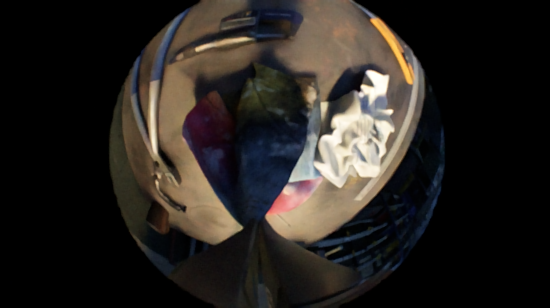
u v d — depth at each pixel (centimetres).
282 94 12.1
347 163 14.2
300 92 12.5
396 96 13.1
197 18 5.9
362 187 24.1
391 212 139.6
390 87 12.5
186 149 16.6
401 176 180.5
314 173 13.8
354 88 13.3
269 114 11.2
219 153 14.0
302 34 9.7
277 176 8.8
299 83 12.4
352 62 11.3
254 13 6.7
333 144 14.9
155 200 25.4
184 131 10.4
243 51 10.7
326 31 9.2
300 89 12.5
